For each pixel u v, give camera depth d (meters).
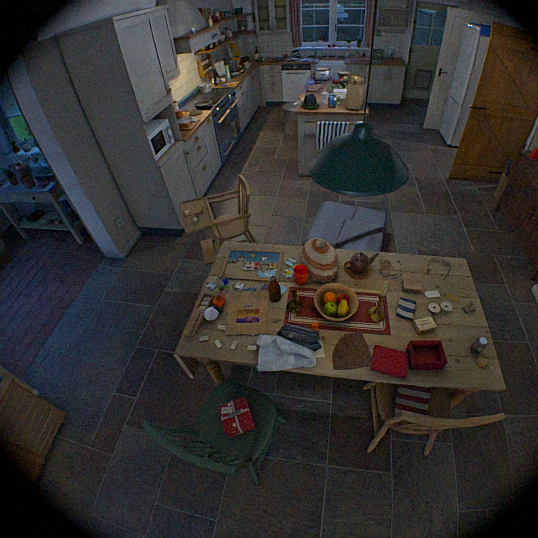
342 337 1.563
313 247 1.795
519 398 1.929
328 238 2.863
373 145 0.981
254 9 5.429
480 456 1.705
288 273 1.893
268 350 1.465
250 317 1.681
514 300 2.526
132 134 2.522
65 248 3.384
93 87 2.234
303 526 1.537
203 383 2.187
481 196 3.664
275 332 1.606
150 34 2.314
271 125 5.569
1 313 2.722
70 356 2.377
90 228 2.908
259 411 1.613
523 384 1.996
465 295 1.702
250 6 5.396
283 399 2.078
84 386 2.185
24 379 2.218
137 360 2.338
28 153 3.129
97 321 2.622
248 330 1.613
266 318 1.670
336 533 1.499
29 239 3.567
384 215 3.085
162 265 3.087
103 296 2.833
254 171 4.363
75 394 2.138
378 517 1.539
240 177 2.434
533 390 1.953
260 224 3.477
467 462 1.692
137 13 2.054
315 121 3.603
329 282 1.831
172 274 2.988
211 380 2.201
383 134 5.063
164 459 1.821
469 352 1.451
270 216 3.580
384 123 5.413
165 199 3.022
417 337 1.536
